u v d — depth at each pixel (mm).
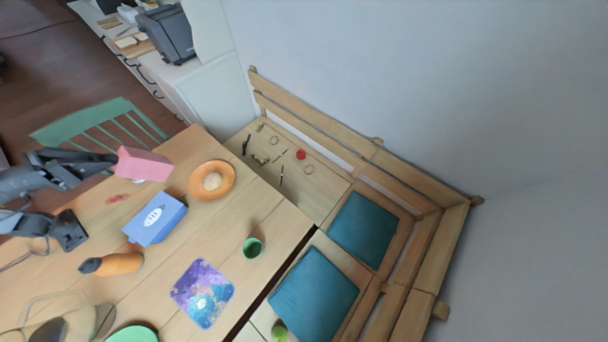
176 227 668
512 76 396
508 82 407
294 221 692
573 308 298
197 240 648
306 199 1039
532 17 329
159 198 652
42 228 554
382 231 925
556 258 361
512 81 402
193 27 800
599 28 295
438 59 460
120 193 727
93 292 564
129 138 1778
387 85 594
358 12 503
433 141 627
